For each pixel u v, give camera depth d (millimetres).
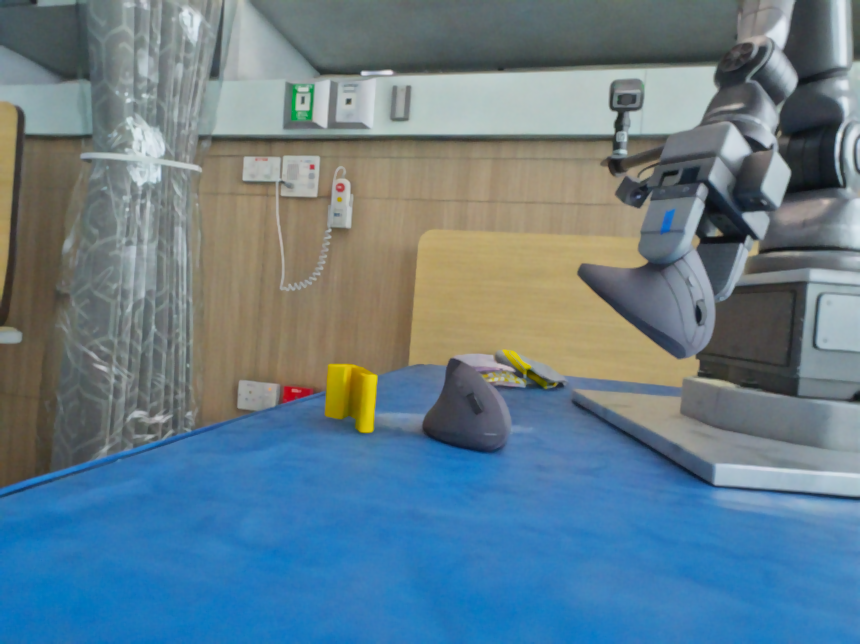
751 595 254
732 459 451
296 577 244
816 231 591
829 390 541
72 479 355
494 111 1432
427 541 287
